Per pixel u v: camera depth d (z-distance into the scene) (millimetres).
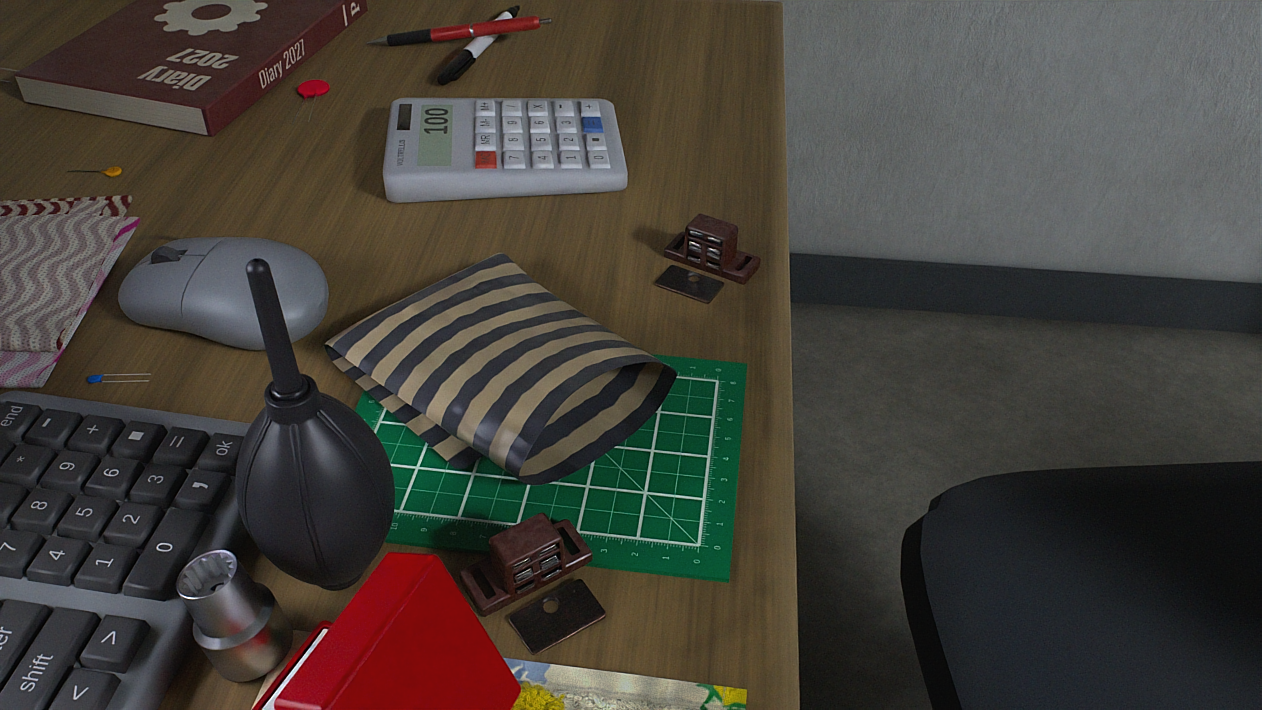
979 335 1708
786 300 572
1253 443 1532
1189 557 766
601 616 417
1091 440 1533
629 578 433
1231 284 1667
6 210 621
